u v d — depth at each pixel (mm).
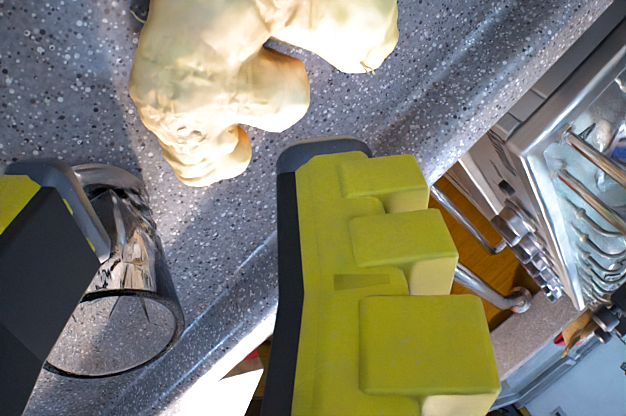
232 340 226
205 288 231
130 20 125
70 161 147
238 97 123
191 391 241
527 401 2287
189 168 142
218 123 131
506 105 194
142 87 111
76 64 126
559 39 180
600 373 2347
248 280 230
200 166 144
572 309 826
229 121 131
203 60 109
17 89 122
